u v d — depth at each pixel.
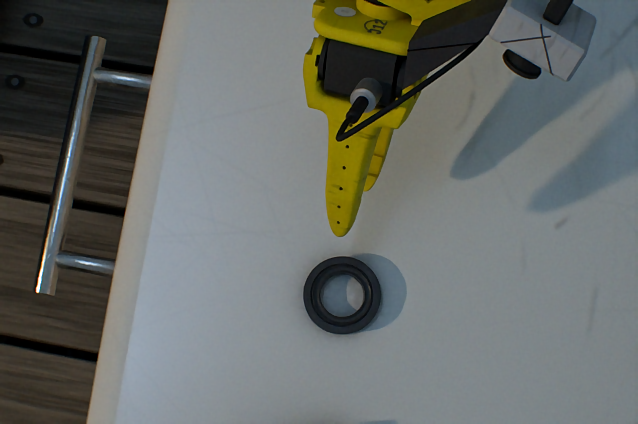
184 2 0.642
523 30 0.473
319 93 0.531
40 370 1.210
